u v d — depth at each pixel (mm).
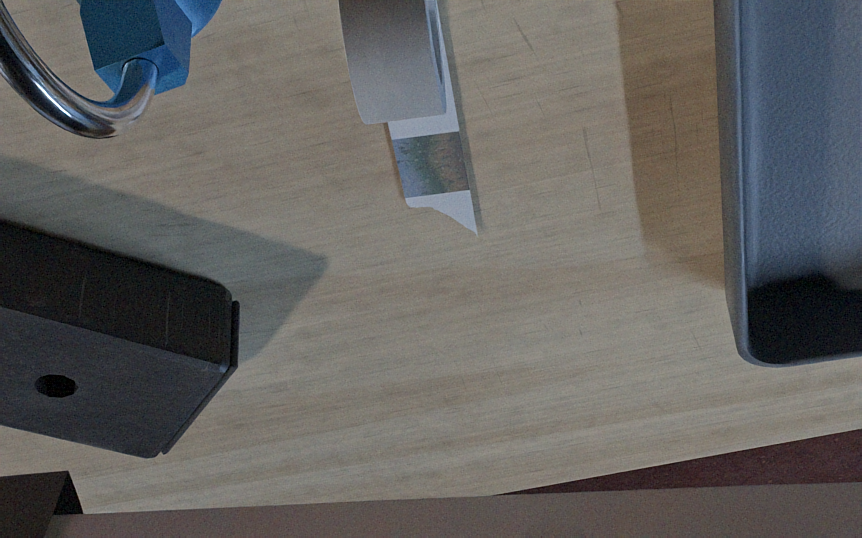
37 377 341
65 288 331
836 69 303
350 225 342
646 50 301
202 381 346
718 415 419
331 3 286
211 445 418
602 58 302
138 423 360
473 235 347
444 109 265
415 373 393
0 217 333
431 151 320
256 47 295
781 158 325
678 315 378
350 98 308
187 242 343
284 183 328
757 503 55
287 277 356
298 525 54
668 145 325
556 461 436
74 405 352
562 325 379
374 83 253
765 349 361
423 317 373
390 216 340
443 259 354
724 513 54
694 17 294
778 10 289
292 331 375
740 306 338
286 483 438
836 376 406
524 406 410
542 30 295
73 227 337
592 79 307
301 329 374
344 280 358
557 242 351
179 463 425
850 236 349
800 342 362
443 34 295
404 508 55
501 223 344
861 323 362
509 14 291
